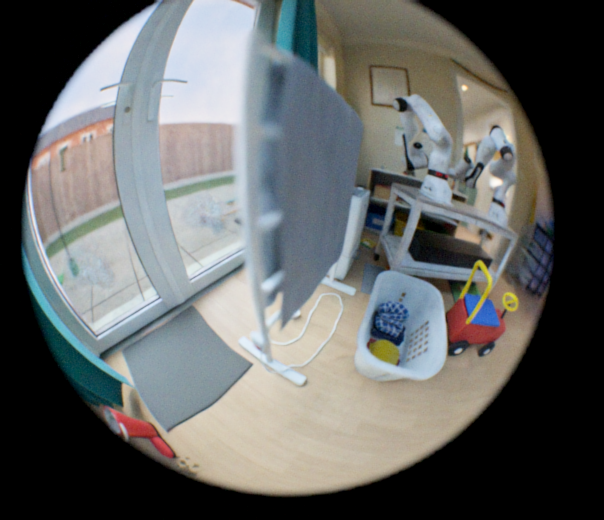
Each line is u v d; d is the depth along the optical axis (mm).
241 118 155
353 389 366
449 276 592
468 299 384
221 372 421
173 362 401
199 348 495
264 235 311
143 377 278
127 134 300
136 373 276
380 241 1003
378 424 201
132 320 441
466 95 727
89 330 221
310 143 225
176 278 643
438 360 231
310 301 780
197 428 180
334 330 617
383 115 1229
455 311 431
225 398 328
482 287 629
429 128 462
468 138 1550
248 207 205
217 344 529
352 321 657
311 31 386
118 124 250
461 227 1815
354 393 350
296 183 245
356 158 455
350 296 802
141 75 206
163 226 543
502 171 297
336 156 352
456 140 845
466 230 1709
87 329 210
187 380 352
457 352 306
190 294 728
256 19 348
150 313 530
